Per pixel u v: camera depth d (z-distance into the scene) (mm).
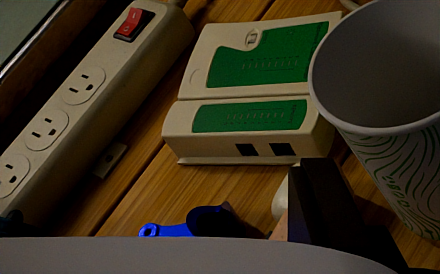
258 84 481
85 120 520
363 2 527
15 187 504
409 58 383
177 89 549
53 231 514
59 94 544
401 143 324
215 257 60
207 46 521
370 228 119
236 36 516
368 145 333
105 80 533
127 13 569
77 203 521
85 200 520
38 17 635
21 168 512
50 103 542
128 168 521
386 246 112
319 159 126
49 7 638
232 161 483
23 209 499
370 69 383
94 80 537
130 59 537
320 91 353
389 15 366
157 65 549
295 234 118
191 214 448
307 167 122
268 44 499
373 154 339
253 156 479
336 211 103
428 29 366
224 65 504
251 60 496
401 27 370
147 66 543
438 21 360
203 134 475
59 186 515
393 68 387
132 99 541
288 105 461
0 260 59
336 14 490
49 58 638
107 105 527
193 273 58
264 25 511
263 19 556
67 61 677
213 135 472
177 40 557
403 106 404
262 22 514
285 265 59
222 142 475
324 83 360
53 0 641
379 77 388
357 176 445
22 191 501
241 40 511
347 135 338
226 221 436
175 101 542
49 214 515
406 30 371
